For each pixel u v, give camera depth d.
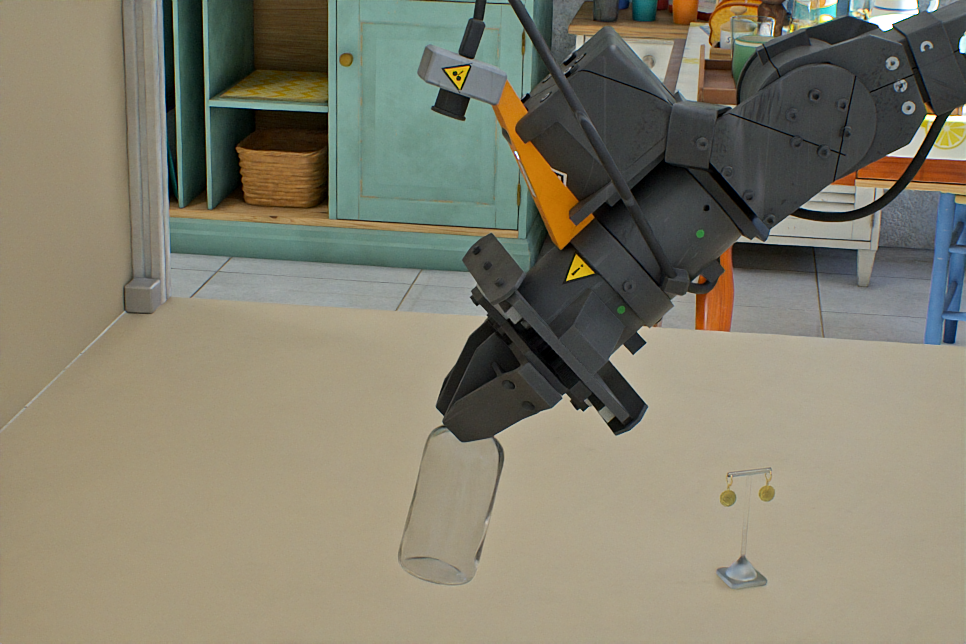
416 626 1.128
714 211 0.832
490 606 1.156
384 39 4.421
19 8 1.405
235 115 4.805
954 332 4.100
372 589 1.175
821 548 1.251
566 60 0.848
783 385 1.564
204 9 4.484
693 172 0.834
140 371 1.559
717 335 1.690
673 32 4.353
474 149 4.474
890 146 0.814
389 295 4.356
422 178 4.517
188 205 4.685
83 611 1.137
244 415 1.466
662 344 1.661
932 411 1.512
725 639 1.121
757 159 0.810
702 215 0.831
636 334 0.858
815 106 0.802
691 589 1.186
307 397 1.508
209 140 4.588
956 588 1.197
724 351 1.647
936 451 1.427
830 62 0.803
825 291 4.473
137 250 1.723
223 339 1.645
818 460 1.403
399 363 1.595
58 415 1.456
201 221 4.632
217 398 1.501
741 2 3.225
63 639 1.101
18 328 1.446
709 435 1.448
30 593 1.158
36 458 1.370
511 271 0.819
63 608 1.140
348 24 4.421
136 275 1.731
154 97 1.673
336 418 1.464
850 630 1.137
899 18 3.232
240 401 1.496
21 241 1.441
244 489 1.324
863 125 0.804
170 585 1.174
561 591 1.179
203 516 1.277
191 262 4.583
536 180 0.833
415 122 4.475
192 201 4.725
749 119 0.805
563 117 0.814
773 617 1.151
